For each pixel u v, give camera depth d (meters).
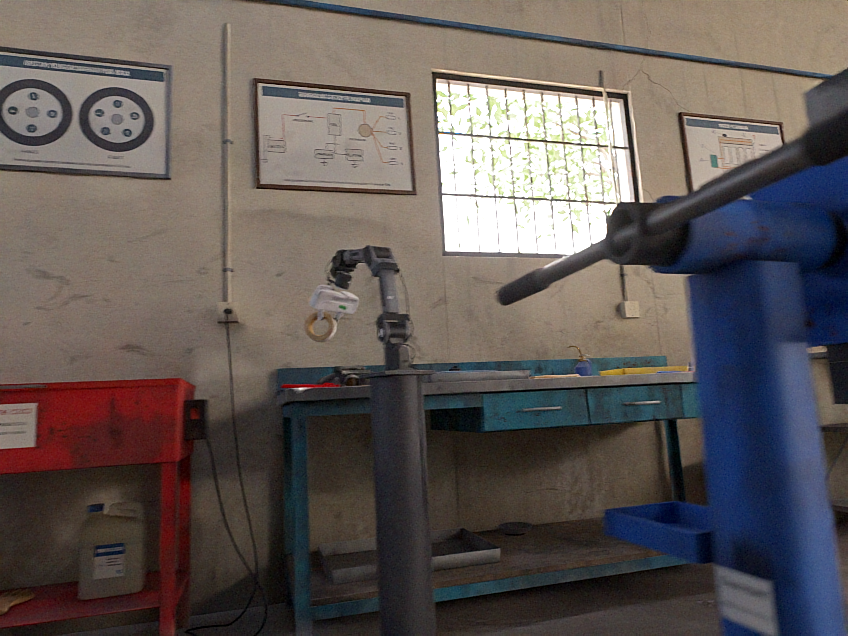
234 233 2.605
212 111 2.667
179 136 2.608
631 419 2.210
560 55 3.262
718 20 3.642
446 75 3.073
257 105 2.712
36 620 1.719
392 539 1.637
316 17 2.888
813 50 3.836
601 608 2.153
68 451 1.769
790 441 0.525
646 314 3.139
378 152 2.852
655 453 3.015
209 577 2.354
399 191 2.839
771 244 0.558
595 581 2.475
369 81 2.910
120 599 1.880
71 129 2.479
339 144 2.803
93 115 2.513
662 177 3.320
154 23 2.660
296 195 2.712
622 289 3.123
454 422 2.336
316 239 2.704
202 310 2.514
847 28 3.964
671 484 2.961
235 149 2.668
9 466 1.721
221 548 2.383
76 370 2.344
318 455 2.549
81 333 2.370
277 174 2.695
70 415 1.786
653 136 3.350
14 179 2.395
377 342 2.704
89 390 1.812
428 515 1.698
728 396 0.551
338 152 2.795
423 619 1.614
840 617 0.509
